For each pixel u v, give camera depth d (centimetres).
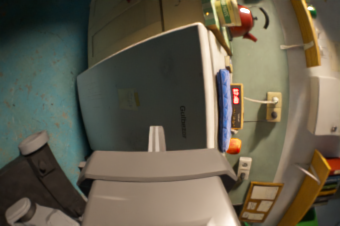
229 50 56.7
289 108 58.3
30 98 43.3
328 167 30.6
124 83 42.0
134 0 40.9
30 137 41.7
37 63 44.1
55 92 57.6
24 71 37.3
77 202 49.3
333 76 34.7
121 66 41.1
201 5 29.9
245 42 63.4
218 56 37.3
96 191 5.6
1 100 25.4
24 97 39.6
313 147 50.9
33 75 43.2
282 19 45.6
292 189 61.4
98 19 56.1
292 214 51.2
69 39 59.3
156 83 35.1
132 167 7.3
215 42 34.6
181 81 31.2
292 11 39.2
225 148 37.6
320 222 36.6
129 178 6.6
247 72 67.9
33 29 34.6
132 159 7.9
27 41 33.9
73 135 69.2
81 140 74.2
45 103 52.3
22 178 27.2
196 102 30.5
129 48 37.4
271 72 60.0
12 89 31.8
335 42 26.0
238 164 83.4
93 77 53.1
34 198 29.9
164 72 33.0
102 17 53.8
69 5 50.1
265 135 69.8
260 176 75.5
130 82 40.4
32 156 33.3
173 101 33.7
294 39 45.8
